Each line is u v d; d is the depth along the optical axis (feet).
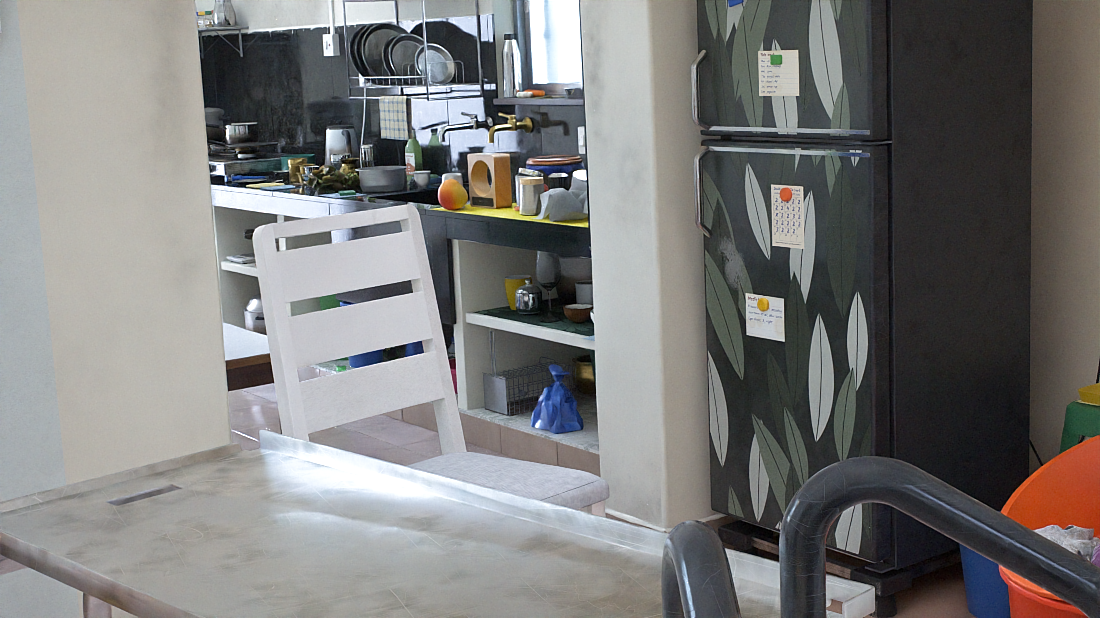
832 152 10.821
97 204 9.341
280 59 23.265
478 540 4.156
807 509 3.107
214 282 9.855
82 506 4.645
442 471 9.299
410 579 3.876
